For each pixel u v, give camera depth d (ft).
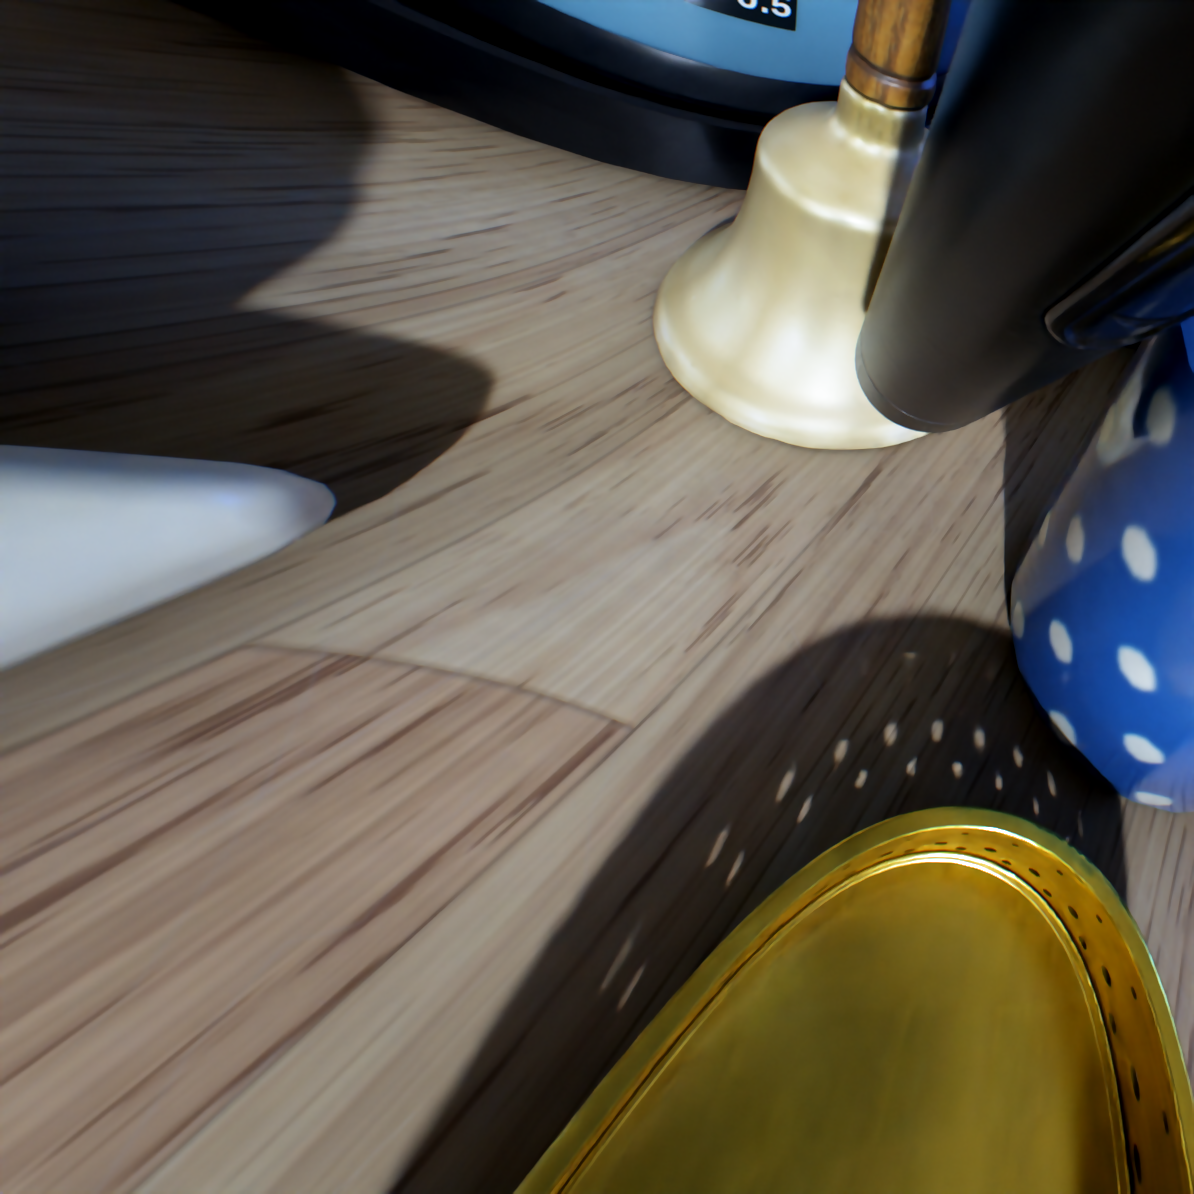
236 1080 0.320
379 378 0.442
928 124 0.720
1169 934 0.405
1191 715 0.326
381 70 0.563
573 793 0.354
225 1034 0.323
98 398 0.417
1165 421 0.287
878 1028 0.342
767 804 0.369
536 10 0.557
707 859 0.353
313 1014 0.325
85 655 0.366
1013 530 0.527
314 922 0.333
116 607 0.345
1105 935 0.348
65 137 0.494
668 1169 0.319
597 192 0.579
